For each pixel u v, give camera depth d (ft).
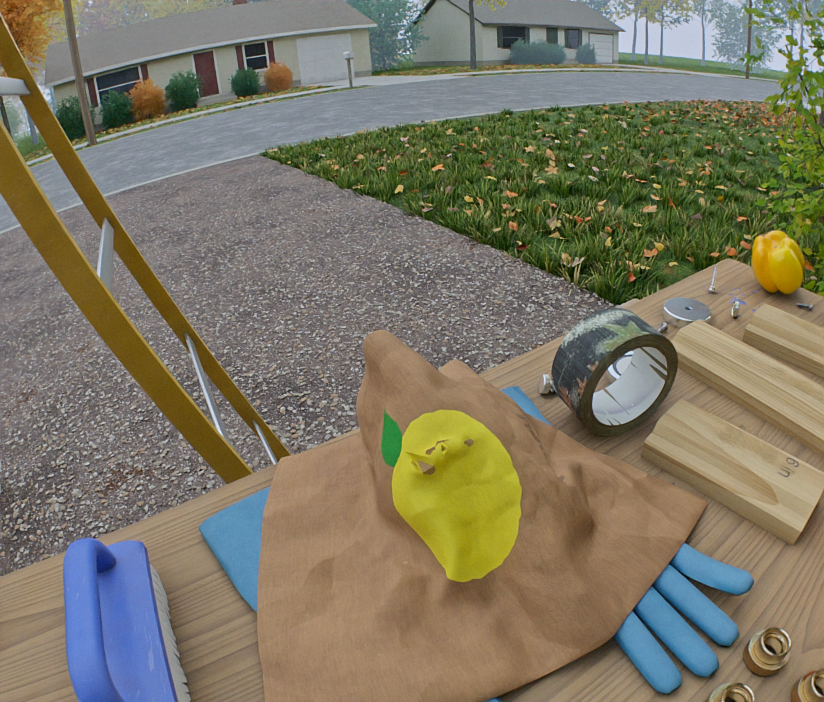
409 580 1.007
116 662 0.805
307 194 13.504
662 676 0.838
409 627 0.948
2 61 1.906
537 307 7.276
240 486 1.409
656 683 0.835
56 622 0.995
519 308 7.295
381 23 90.085
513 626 0.957
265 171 16.865
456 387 1.138
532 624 0.948
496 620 0.959
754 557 1.069
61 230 1.450
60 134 2.300
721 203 11.277
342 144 19.479
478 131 20.951
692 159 14.673
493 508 1.006
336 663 0.886
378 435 1.179
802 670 0.800
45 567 1.135
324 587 1.072
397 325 7.096
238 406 3.836
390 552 1.101
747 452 1.235
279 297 8.126
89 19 131.556
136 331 1.740
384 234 10.245
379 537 1.154
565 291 7.665
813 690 0.703
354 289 8.162
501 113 25.214
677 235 9.042
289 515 1.234
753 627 0.917
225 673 0.931
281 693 0.882
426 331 6.914
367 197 12.707
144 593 0.960
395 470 1.075
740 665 0.850
